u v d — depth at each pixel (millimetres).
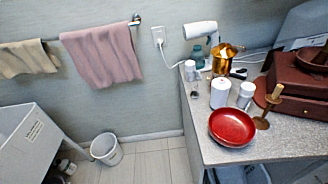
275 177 934
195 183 1021
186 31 664
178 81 1049
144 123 1380
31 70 834
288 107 525
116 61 820
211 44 745
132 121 1349
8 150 758
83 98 1117
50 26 756
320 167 646
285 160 479
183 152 1421
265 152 478
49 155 988
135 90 1088
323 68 456
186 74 749
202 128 572
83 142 1554
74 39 721
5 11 709
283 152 472
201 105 652
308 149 469
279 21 800
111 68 839
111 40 731
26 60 780
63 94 1079
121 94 1108
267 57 679
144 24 771
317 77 474
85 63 812
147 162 1409
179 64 897
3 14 717
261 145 495
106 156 1253
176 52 892
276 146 486
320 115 500
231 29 813
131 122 1359
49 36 790
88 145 1583
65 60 891
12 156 773
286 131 515
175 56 910
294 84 477
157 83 1052
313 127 513
